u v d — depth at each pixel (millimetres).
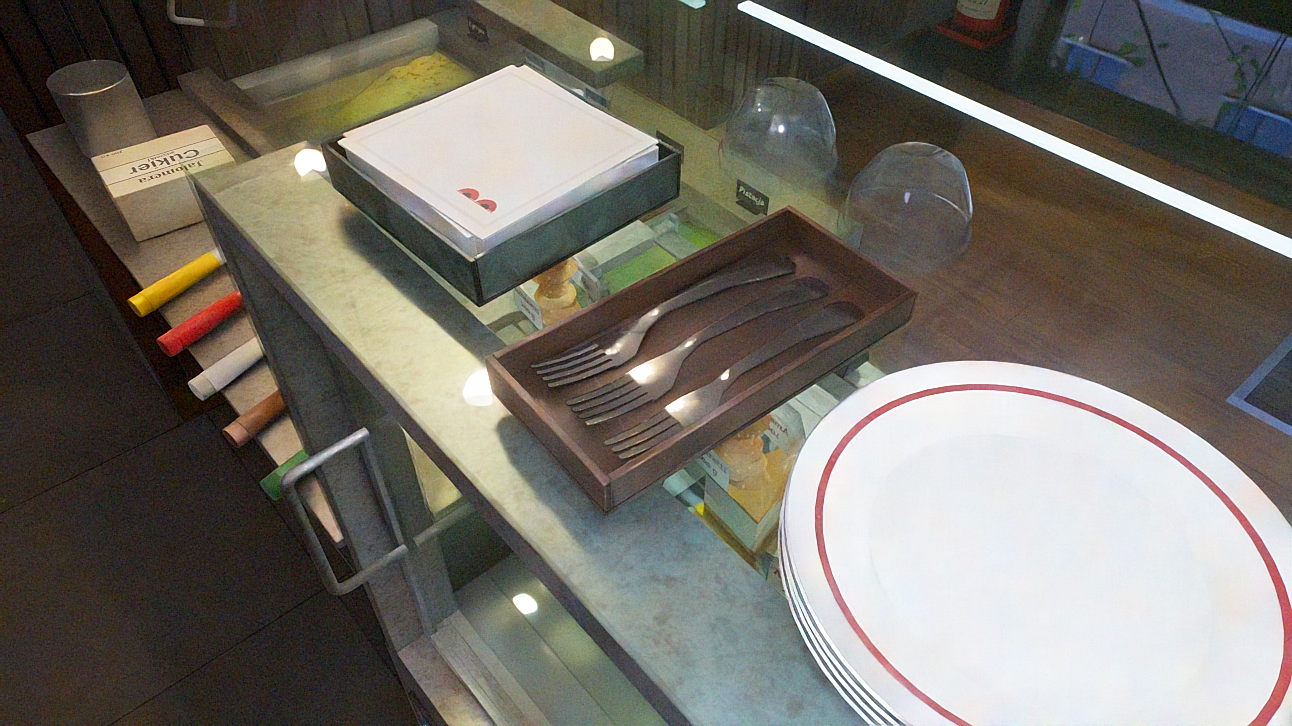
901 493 342
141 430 2021
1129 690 289
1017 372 375
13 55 1453
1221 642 300
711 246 449
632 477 354
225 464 1955
